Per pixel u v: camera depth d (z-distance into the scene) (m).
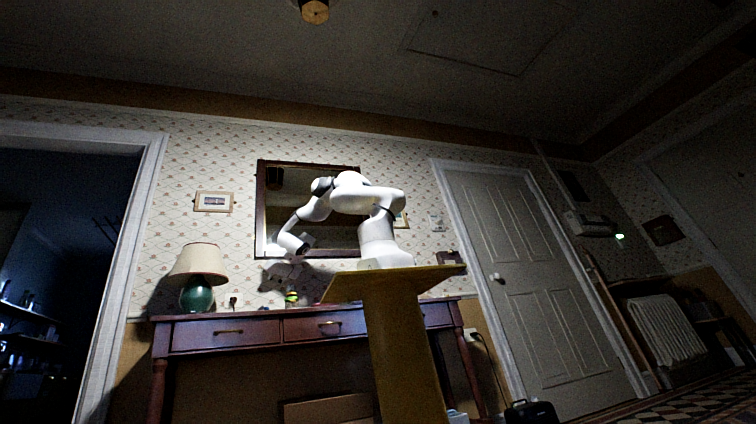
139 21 1.914
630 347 2.192
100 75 2.086
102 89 2.040
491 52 2.526
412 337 0.804
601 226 2.793
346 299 1.026
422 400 0.721
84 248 4.625
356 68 2.503
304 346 1.411
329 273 1.811
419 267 0.823
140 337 1.343
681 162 2.804
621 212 3.201
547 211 2.756
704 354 2.207
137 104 2.061
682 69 2.796
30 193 3.271
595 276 2.505
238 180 1.973
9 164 2.838
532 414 1.340
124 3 1.806
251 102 2.411
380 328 0.823
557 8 2.234
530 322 2.047
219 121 2.196
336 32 2.198
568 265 2.484
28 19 1.787
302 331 1.295
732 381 1.925
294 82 2.528
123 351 1.294
